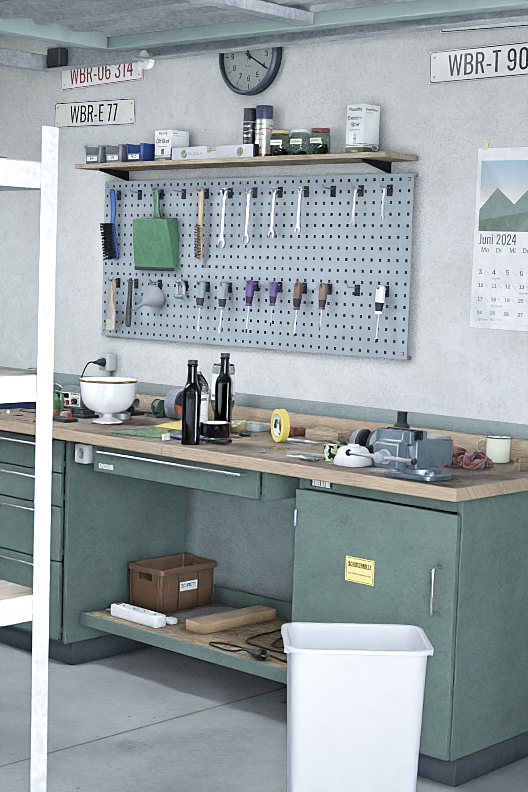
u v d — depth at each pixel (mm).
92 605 5431
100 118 6049
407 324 4981
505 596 4318
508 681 4370
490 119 4747
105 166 5756
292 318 5337
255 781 4221
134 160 5688
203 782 4198
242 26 3110
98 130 6066
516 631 4380
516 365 4719
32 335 6420
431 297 4939
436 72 4881
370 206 5069
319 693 3836
